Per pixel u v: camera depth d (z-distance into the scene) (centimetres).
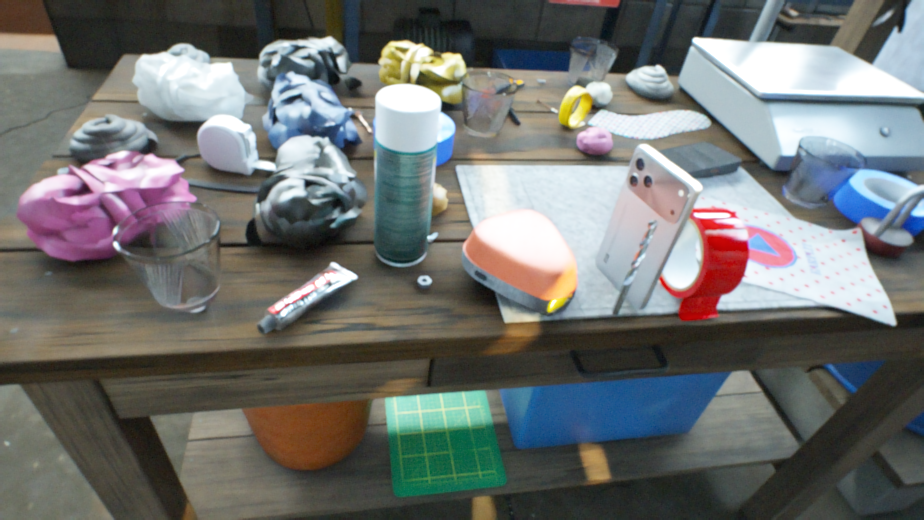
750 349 72.6
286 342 51.7
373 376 63.9
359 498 100.1
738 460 114.5
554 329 56.6
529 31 289.8
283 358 52.1
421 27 233.9
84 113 79.3
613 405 104.9
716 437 118.2
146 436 69.6
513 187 75.6
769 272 66.9
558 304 56.5
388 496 100.9
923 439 126.1
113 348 49.1
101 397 57.7
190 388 60.0
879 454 122.4
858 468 130.9
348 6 207.1
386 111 49.6
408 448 108.3
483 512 122.9
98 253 55.9
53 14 249.1
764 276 66.2
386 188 54.9
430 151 52.9
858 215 78.5
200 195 67.4
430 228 67.3
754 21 306.7
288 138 73.4
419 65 89.2
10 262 55.7
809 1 242.7
